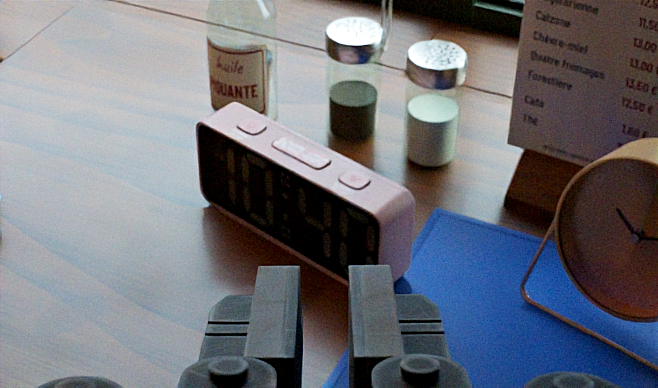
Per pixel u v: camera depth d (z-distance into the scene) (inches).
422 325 6.32
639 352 25.53
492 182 30.89
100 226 29.14
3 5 48.85
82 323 26.21
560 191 29.34
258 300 6.29
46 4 48.89
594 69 27.76
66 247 28.44
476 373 25.01
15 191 30.31
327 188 26.07
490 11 46.70
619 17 26.58
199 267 27.89
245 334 6.24
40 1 49.13
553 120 29.25
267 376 5.28
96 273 27.65
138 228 29.10
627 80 27.44
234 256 28.25
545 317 26.49
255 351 5.64
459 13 47.39
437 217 29.53
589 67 27.80
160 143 32.22
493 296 27.08
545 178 29.57
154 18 47.79
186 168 31.25
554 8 27.38
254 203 28.55
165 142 32.27
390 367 5.36
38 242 28.58
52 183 30.63
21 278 27.44
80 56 36.21
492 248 28.53
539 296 27.08
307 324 26.31
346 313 26.63
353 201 25.68
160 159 31.59
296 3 48.97
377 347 5.68
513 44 46.32
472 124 33.20
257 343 5.73
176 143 32.23
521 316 26.51
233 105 28.88
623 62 27.21
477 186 30.73
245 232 29.02
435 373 5.20
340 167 26.74
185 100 34.08
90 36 37.28
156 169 31.20
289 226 27.97
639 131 28.07
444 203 30.10
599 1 26.62
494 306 26.79
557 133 29.41
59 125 32.94
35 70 35.49
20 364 25.07
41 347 25.53
